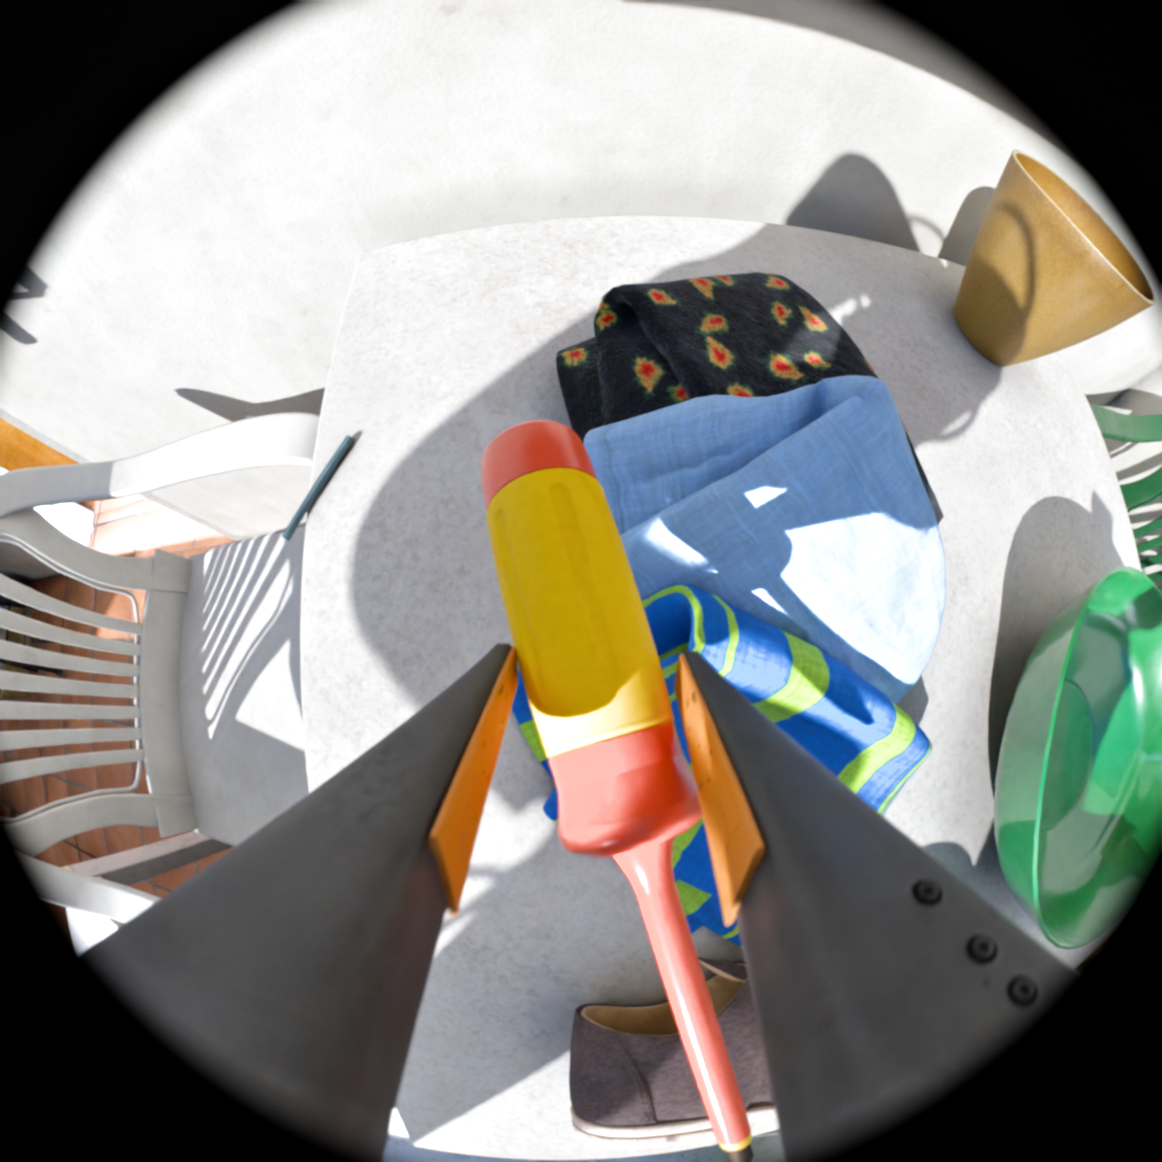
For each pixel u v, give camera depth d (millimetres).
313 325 408
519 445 109
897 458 149
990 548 236
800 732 186
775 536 166
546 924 191
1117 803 165
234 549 551
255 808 478
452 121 227
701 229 296
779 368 188
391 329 272
